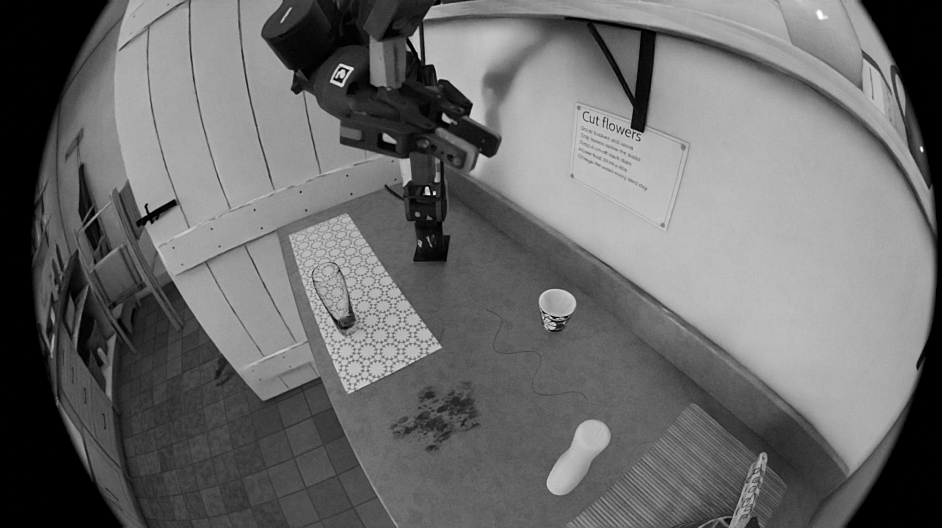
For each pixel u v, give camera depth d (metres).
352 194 1.136
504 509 0.388
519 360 0.595
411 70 0.506
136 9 0.253
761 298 0.390
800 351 0.338
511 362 0.592
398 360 0.592
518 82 0.660
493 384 0.557
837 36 0.085
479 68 0.743
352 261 0.814
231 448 1.117
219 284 0.987
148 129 0.587
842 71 0.109
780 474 0.328
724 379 0.463
